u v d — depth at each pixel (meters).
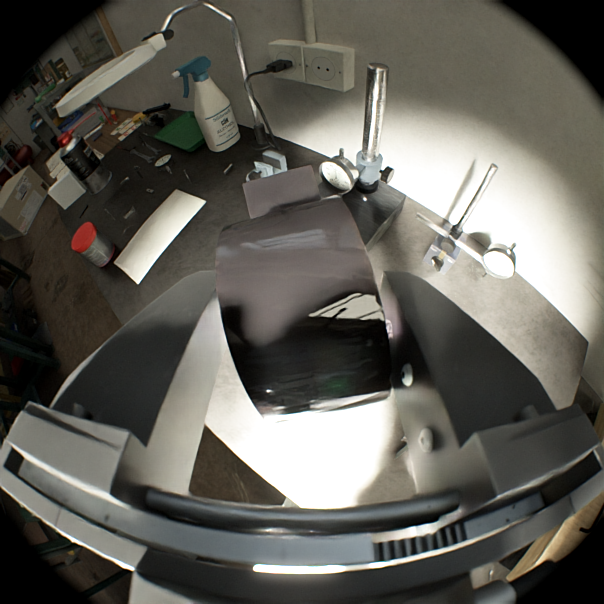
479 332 0.070
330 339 0.082
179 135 0.696
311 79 0.378
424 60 0.254
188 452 0.060
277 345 0.083
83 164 0.552
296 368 0.085
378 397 0.098
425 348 0.065
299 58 0.344
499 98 0.227
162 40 0.240
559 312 0.410
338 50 0.296
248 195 0.174
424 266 0.472
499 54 0.169
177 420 0.056
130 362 0.059
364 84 0.360
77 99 0.192
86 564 0.837
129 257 0.540
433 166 0.423
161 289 0.505
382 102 0.299
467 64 0.216
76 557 0.834
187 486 0.055
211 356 0.084
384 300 0.098
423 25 0.200
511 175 0.314
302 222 0.092
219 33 0.382
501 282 0.447
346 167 0.345
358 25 0.254
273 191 0.173
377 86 0.273
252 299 0.083
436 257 0.435
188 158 0.645
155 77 0.656
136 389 0.052
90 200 0.655
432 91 0.295
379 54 0.288
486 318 0.427
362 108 0.413
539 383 0.051
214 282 0.092
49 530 0.766
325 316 0.081
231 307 0.084
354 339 0.082
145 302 0.498
